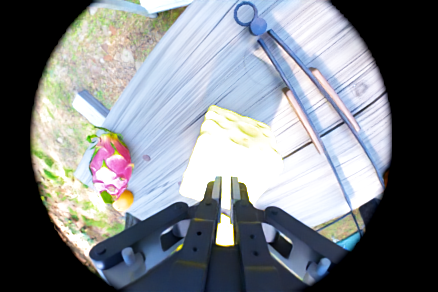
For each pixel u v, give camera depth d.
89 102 1.060
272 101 0.226
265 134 0.211
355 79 0.193
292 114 0.233
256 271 0.050
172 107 0.248
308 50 0.184
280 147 0.266
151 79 0.228
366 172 0.275
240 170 0.170
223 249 0.069
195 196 0.203
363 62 0.178
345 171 0.279
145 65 0.217
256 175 0.173
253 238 0.070
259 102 0.229
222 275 0.056
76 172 0.374
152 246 0.078
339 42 0.173
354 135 0.226
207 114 0.206
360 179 0.286
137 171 0.339
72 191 1.866
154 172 0.334
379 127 0.223
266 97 0.224
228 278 0.055
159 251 0.082
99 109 1.098
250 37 0.186
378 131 0.227
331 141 0.249
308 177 0.296
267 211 0.093
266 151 0.177
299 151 0.266
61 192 1.969
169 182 0.346
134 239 0.072
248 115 0.242
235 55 0.199
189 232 0.072
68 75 1.033
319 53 0.184
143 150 0.304
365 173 0.277
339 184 0.283
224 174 0.177
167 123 0.265
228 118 0.216
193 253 0.061
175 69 0.217
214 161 0.168
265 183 0.181
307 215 0.363
